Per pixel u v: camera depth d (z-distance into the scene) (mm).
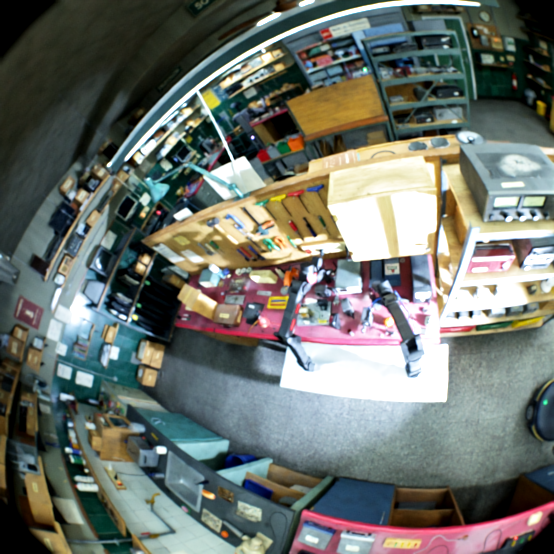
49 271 1824
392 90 2851
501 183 400
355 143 3535
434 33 955
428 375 917
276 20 447
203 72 657
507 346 1204
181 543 585
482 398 1151
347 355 1199
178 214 1452
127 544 345
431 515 614
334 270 1487
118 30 476
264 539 705
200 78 677
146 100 2981
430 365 936
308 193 1061
